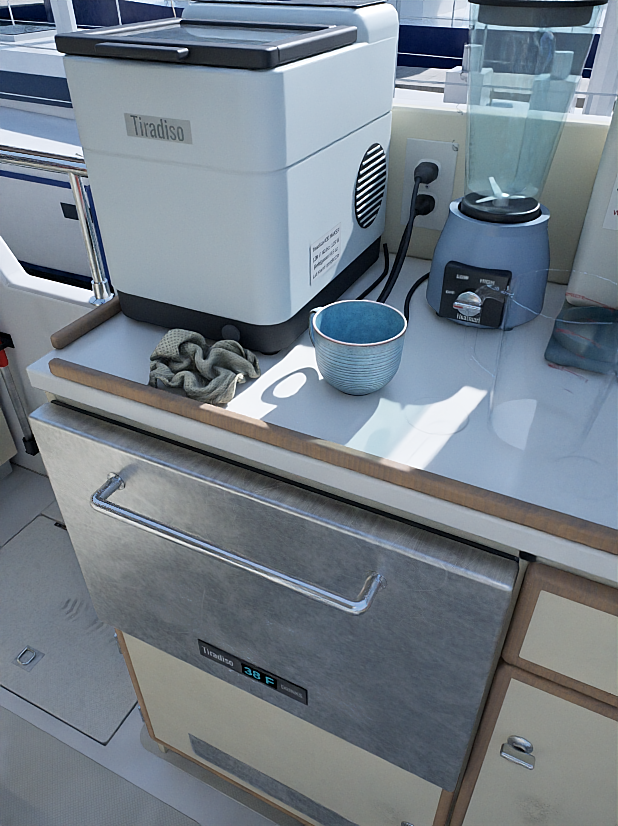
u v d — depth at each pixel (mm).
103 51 546
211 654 800
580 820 675
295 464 574
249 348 689
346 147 683
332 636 653
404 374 671
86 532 773
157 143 592
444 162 820
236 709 920
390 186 874
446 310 734
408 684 638
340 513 565
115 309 774
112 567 794
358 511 567
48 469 729
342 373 601
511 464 555
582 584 501
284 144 564
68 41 580
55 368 660
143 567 757
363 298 815
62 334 709
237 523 618
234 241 614
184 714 1023
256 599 680
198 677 918
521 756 634
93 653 1405
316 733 845
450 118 792
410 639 595
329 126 633
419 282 842
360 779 862
